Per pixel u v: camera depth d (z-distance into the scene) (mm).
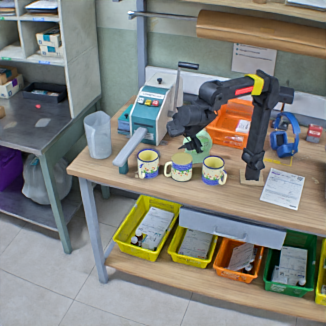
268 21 1476
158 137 1661
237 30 1503
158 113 1612
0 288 1996
